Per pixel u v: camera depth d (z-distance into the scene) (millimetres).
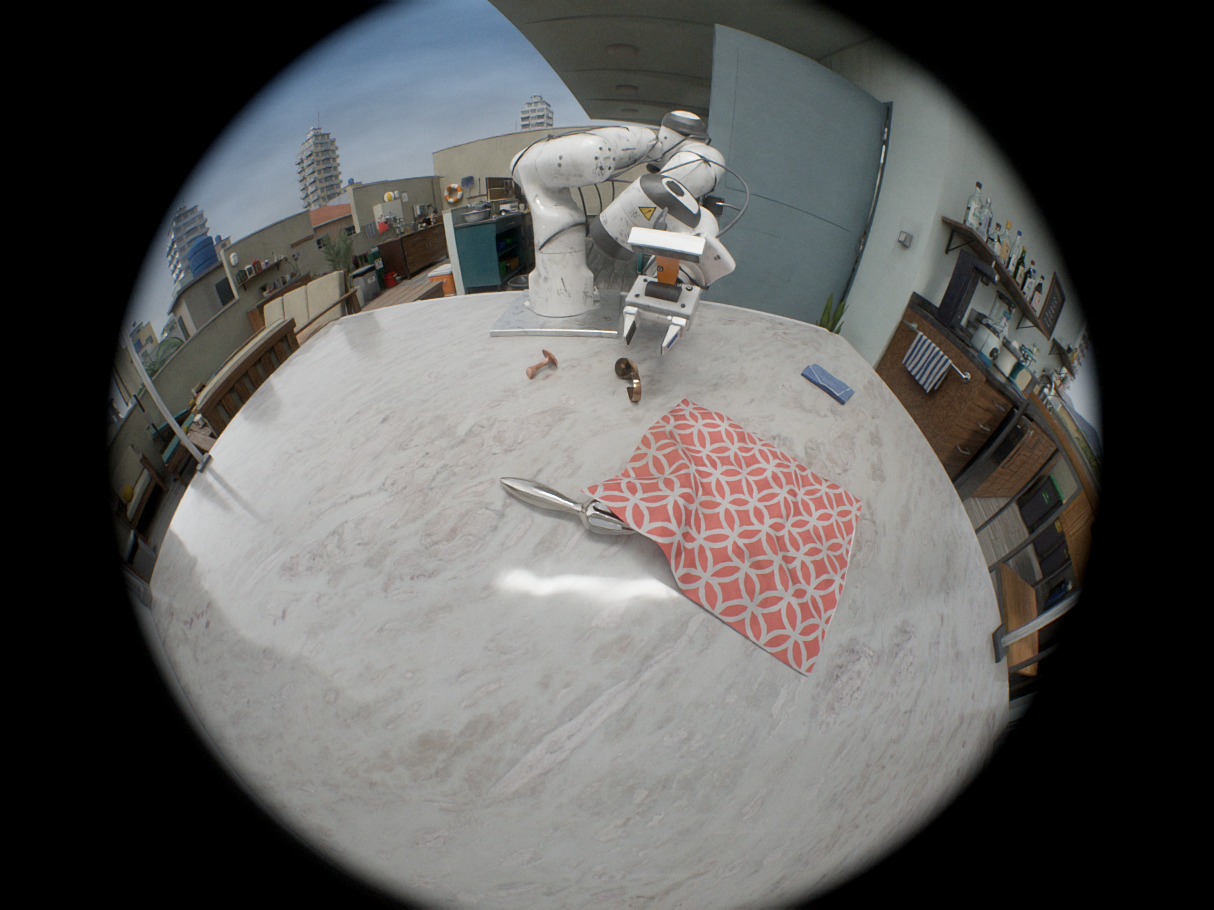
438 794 105
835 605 226
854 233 1009
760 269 1301
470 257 2354
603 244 409
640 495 292
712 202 1042
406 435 379
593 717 177
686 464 324
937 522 282
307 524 264
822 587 242
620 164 444
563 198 465
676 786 130
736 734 159
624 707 184
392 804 80
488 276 2517
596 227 395
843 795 78
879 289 1002
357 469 332
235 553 199
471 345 550
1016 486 823
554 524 301
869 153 596
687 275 347
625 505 278
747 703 178
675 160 377
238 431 376
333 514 281
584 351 530
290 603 190
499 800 114
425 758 128
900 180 549
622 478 326
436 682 182
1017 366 546
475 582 253
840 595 237
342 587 223
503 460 355
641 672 205
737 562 265
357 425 392
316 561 235
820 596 238
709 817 102
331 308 1399
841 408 461
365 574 239
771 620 226
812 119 576
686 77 1417
